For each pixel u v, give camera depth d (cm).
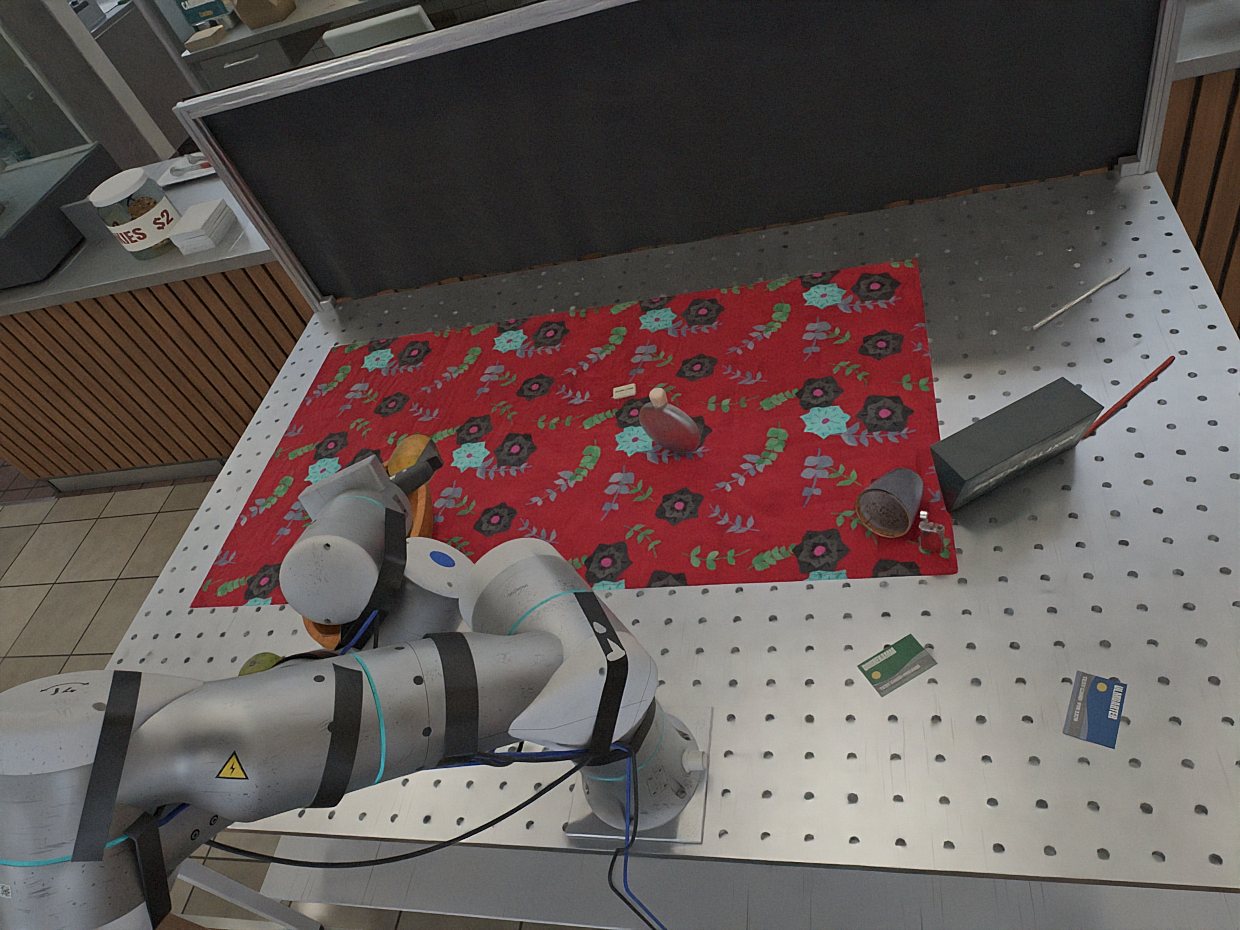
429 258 203.3
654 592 128.2
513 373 174.7
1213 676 97.7
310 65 170.1
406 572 86.2
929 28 149.3
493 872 169.2
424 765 66.4
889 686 107.9
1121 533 112.5
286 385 197.4
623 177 178.9
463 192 188.3
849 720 107.8
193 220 241.9
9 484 367.8
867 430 136.9
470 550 145.0
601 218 187.3
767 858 98.6
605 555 135.6
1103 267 145.8
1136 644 102.5
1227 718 94.7
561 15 151.6
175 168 287.1
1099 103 153.9
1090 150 161.0
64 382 290.1
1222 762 91.6
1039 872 89.8
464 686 66.9
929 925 141.7
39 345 277.2
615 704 73.7
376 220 196.8
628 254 191.9
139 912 56.7
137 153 529.8
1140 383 126.6
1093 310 140.0
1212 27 170.0
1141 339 133.1
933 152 165.6
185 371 277.6
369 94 172.6
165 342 268.2
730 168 173.9
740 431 145.0
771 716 110.7
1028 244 155.2
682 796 105.3
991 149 164.7
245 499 173.1
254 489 174.3
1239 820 87.7
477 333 188.3
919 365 143.1
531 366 174.5
